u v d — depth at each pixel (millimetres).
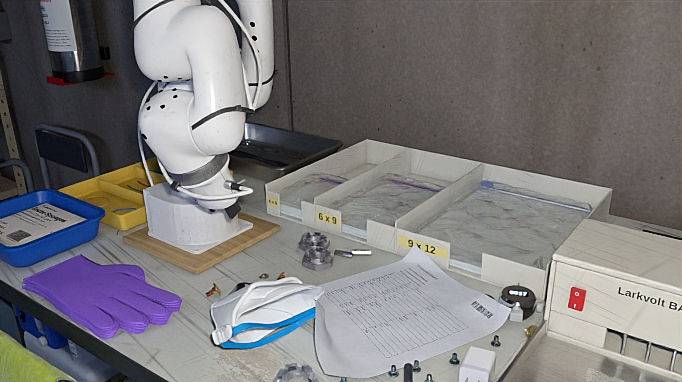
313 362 730
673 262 663
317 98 1482
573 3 1066
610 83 1071
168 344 767
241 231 1033
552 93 1138
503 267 867
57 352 1687
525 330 772
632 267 655
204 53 681
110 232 1069
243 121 723
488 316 806
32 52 2221
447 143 1306
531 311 792
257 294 696
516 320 784
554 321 712
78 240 1013
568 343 707
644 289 636
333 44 1403
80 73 1829
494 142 1240
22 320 1720
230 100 699
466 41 1208
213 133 692
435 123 1308
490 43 1179
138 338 780
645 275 639
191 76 722
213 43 686
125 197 1194
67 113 2206
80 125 2177
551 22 1099
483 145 1257
